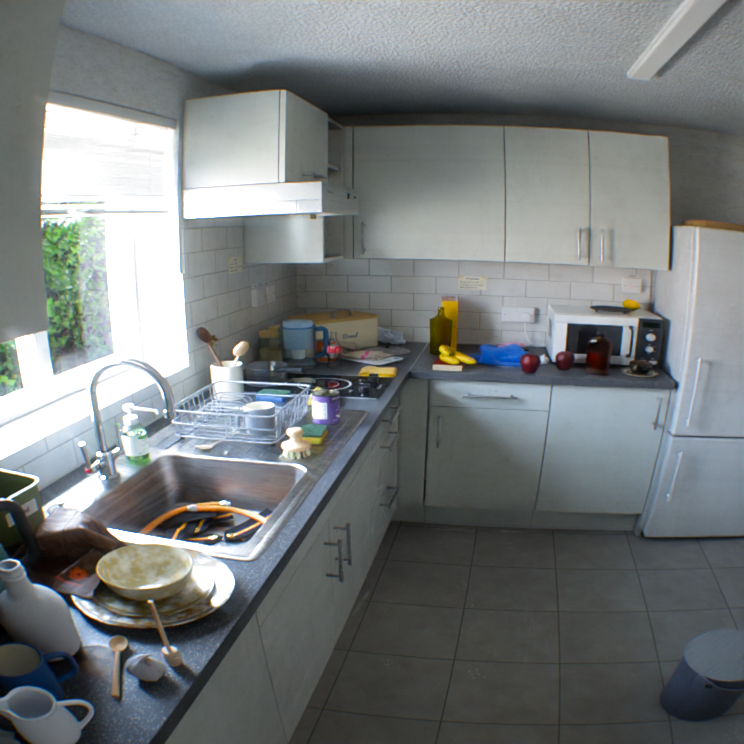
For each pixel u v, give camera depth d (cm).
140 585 89.4
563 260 242.7
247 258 234.5
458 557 244.4
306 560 133.8
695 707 128.0
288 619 121.7
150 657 68.5
